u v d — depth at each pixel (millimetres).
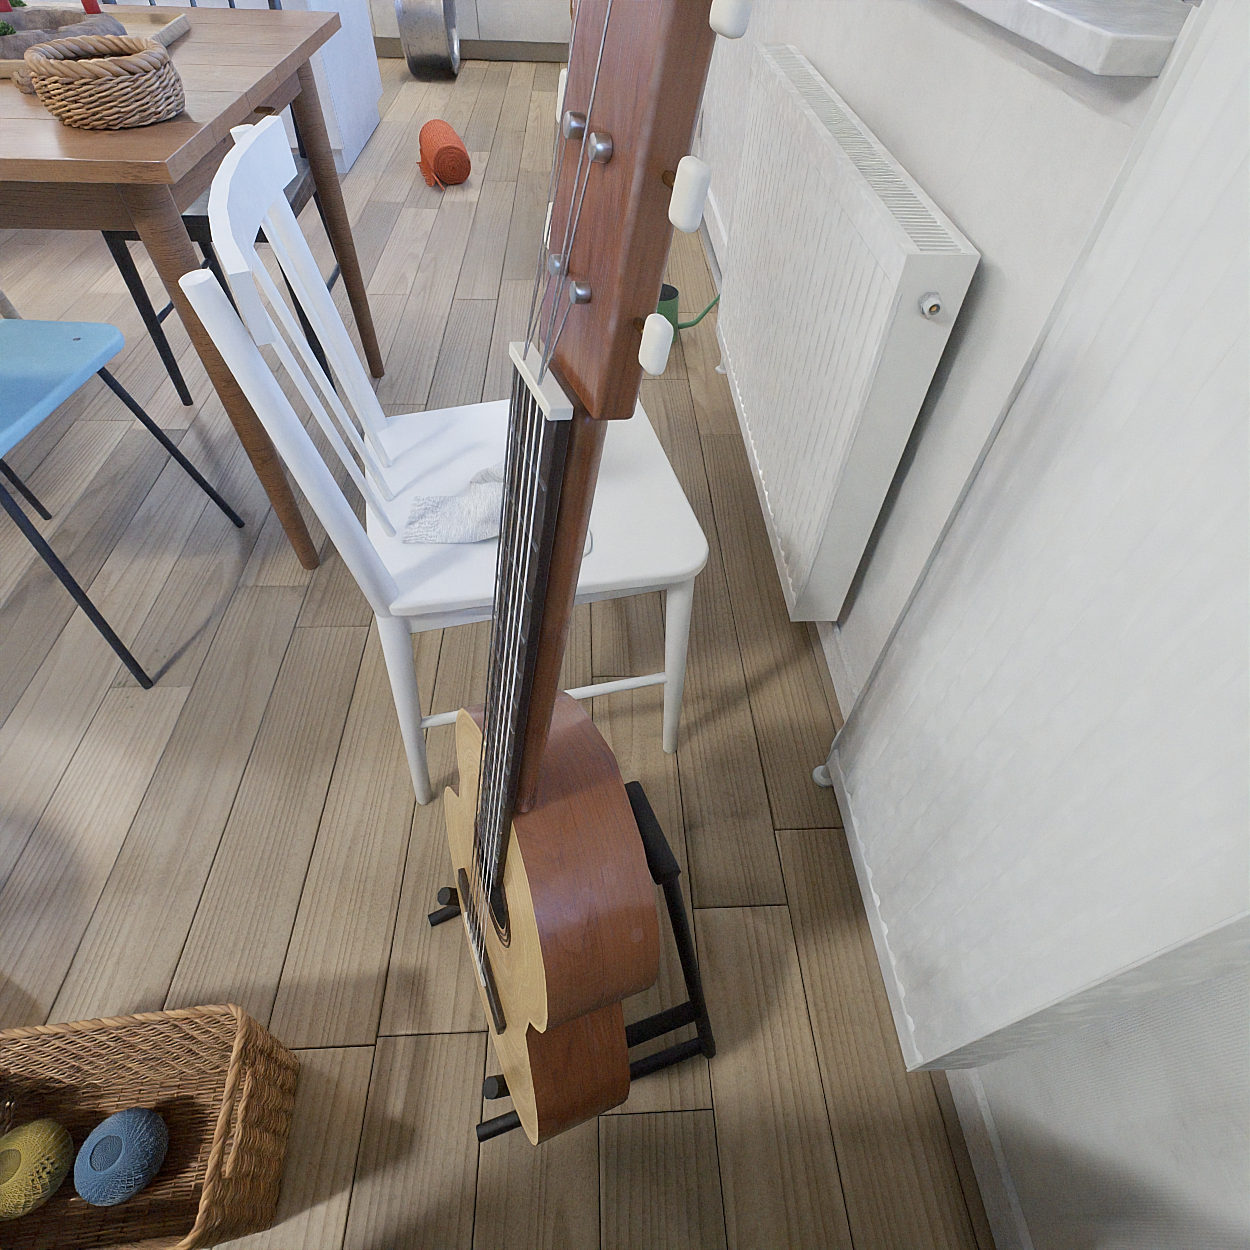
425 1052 873
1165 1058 550
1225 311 370
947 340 865
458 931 968
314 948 948
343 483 1589
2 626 1288
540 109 3572
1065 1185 670
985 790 605
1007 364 742
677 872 660
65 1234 750
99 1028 700
